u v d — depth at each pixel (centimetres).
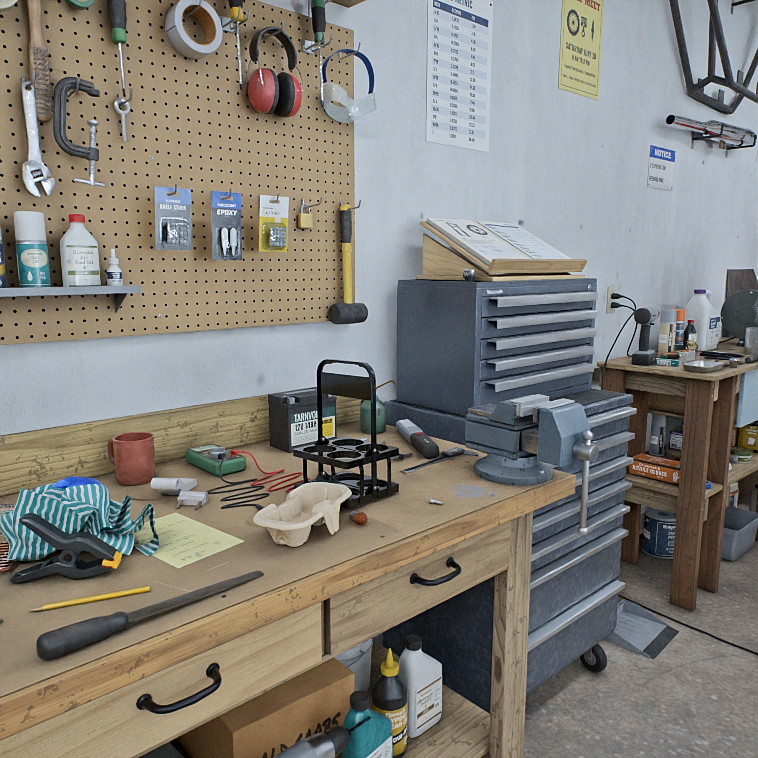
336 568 100.2
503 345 175.9
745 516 324.4
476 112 212.7
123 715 86.2
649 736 192.6
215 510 123.5
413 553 111.4
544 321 187.4
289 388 176.8
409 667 153.5
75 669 75.6
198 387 158.7
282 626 102.2
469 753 151.9
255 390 169.7
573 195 256.5
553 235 250.8
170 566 100.9
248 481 138.9
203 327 155.2
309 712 141.6
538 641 181.7
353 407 190.5
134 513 122.1
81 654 78.5
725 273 366.6
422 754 151.5
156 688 88.9
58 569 95.5
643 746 188.7
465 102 208.6
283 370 174.8
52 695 73.4
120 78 135.9
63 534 96.3
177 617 86.5
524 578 149.0
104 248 137.9
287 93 154.4
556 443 130.3
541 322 186.5
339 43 171.2
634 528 298.5
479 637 179.9
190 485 134.2
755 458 304.3
